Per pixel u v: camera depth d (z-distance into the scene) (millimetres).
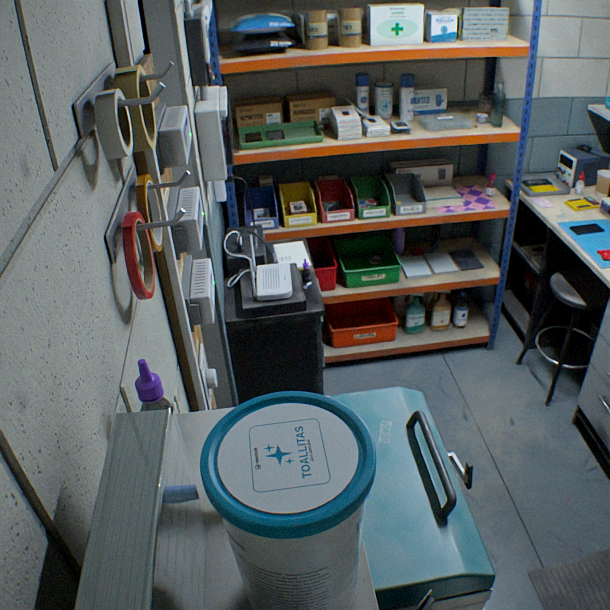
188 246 809
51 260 360
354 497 266
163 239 737
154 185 620
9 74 306
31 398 302
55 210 376
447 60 2491
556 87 2608
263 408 321
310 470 283
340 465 284
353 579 332
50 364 338
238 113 2367
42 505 295
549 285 2713
